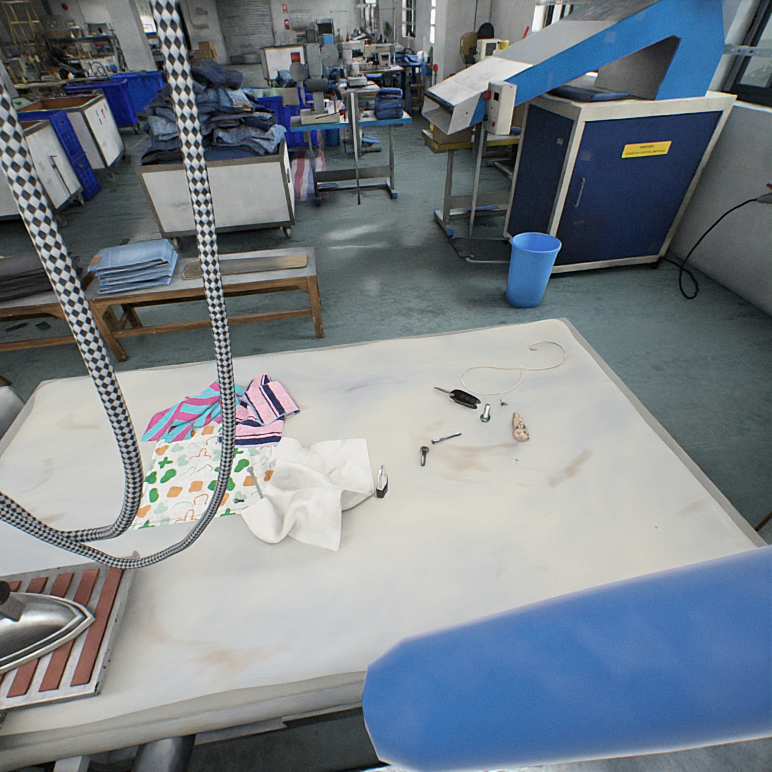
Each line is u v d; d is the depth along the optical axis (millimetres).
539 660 382
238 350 2564
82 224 4296
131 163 6082
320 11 17289
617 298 2834
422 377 1052
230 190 3389
